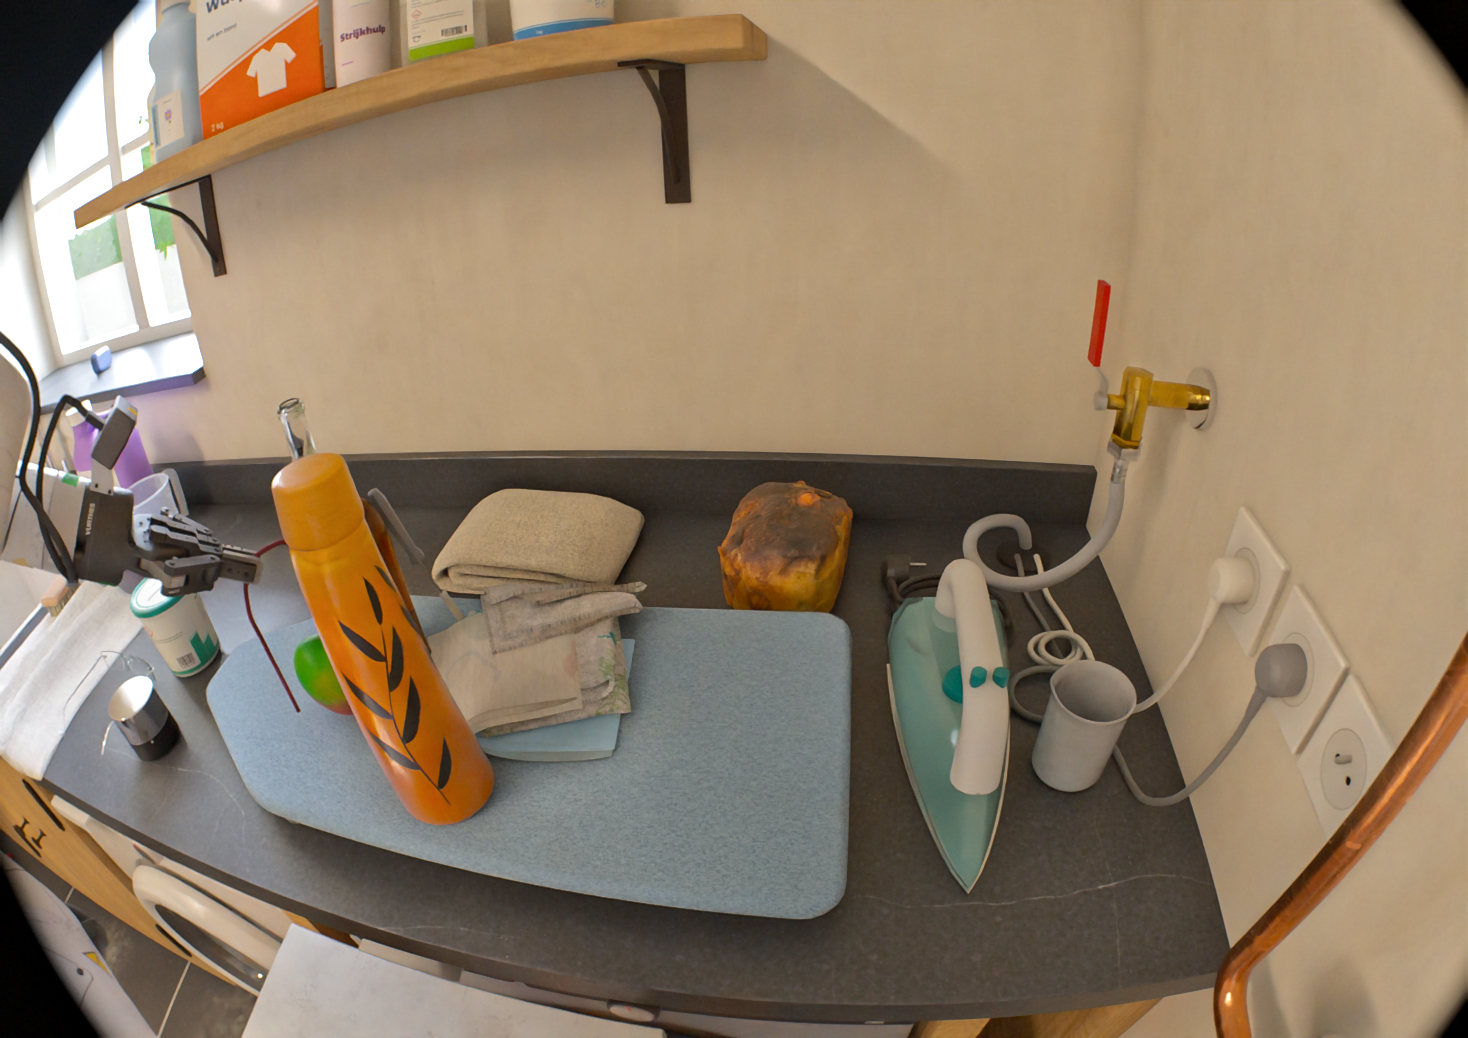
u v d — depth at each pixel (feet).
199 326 2.803
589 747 1.861
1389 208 0.912
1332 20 0.885
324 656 1.780
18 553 1.005
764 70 2.153
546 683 1.961
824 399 2.854
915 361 2.729
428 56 1.830
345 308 2.746
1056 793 1.893
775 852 1.609
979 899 1.640
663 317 2.714
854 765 2.025
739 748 1.875
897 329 2.664
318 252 2.595
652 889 1.529
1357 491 1.146
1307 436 1.335
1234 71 1.370
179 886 2.210
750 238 2.515
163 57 1.660
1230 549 1.675
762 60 2.132
